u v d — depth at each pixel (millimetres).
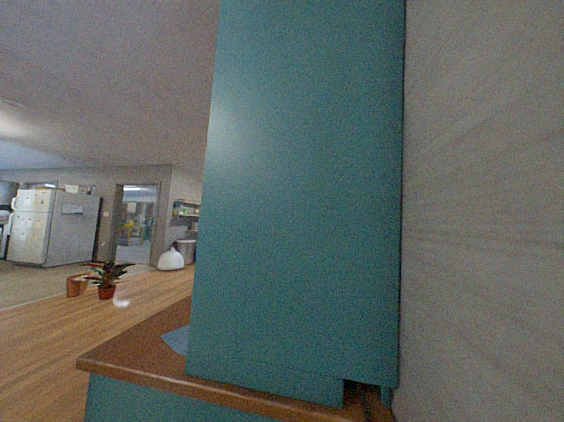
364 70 253
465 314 129
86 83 1502
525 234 95
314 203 251
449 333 143
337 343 231
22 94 1671
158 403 271
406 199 223
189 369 266
